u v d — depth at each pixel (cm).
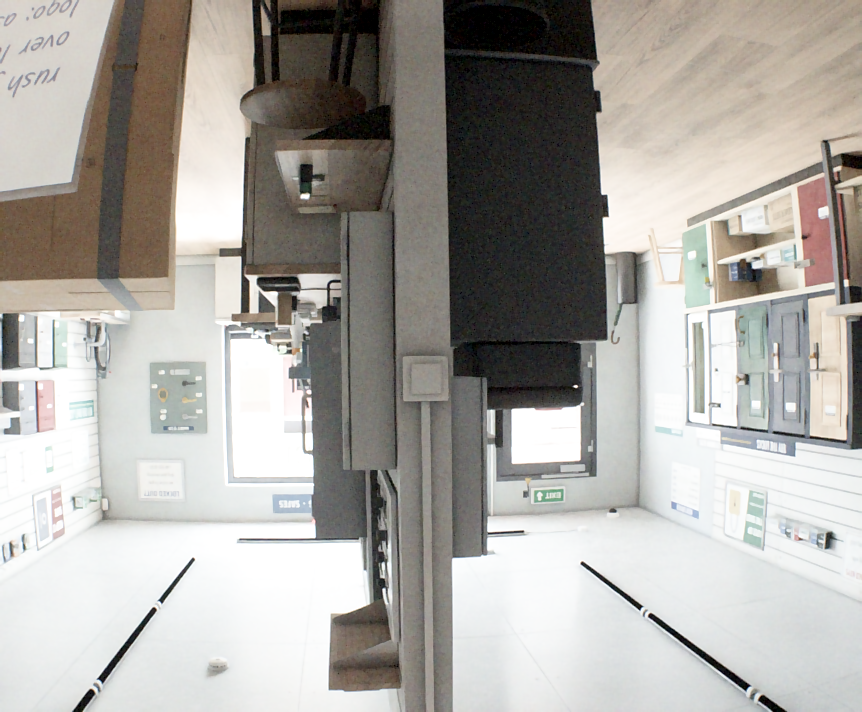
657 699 268.0
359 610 182.6
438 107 139.9
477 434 145.6
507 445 686.5
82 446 593.8
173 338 651.6
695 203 464.4
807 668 272.8
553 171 177.3
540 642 347.7
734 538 504.1
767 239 457.2
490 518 672.0
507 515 683.8
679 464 607.8
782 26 196.5
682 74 248.5
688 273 508.7
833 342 334.6
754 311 416.9
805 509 414.3
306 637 362.1
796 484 426.7
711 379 476.2
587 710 265.1
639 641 337.8
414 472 138.6
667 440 634.8
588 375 696.1
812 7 179.2
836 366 332.8
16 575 427.1
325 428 204.2
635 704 265.9
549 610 398.2
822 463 398.1
